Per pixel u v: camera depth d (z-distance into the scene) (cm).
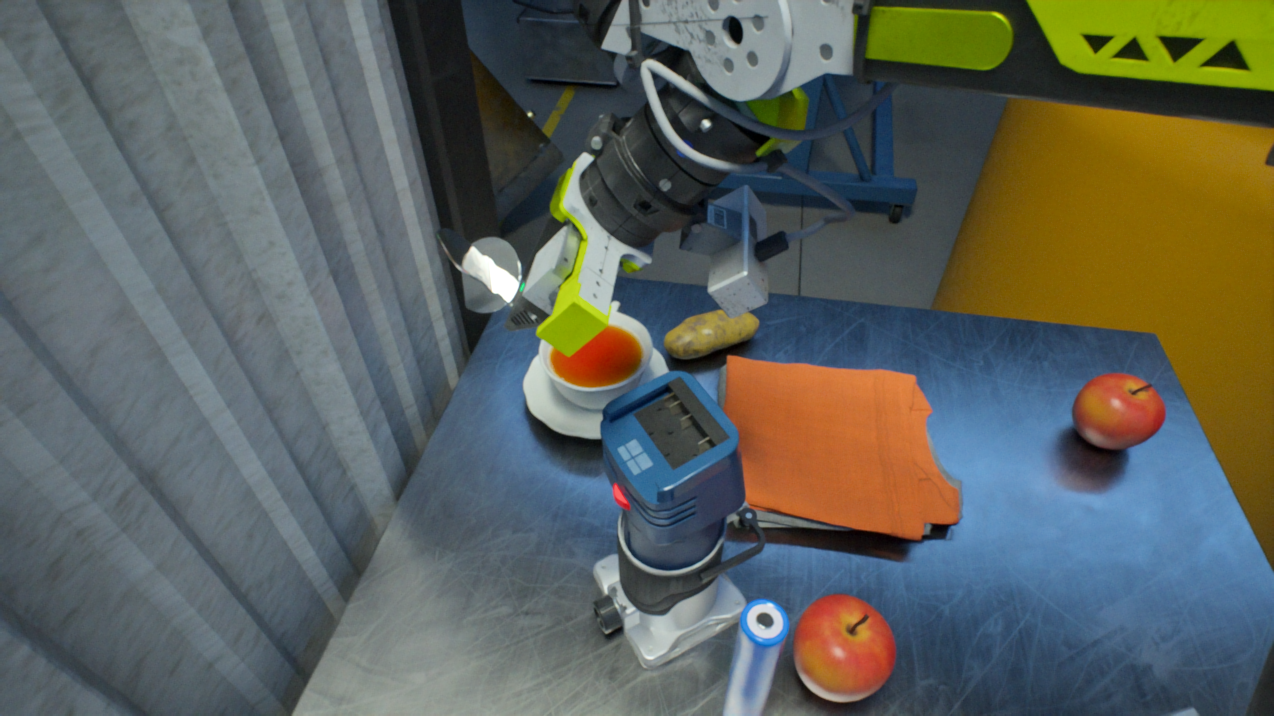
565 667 51.4
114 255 34.5
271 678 50.7
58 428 32.3
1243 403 115.9
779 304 79.7
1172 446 65.2
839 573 56.5
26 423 30.8
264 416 46.4
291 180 44.0
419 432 70.7
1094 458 64.3
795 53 27.7
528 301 39.1
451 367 76.7
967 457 64.5
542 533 59.2
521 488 62.4
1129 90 19.6
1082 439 65.9
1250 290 105.7
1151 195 109.3
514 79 336.3
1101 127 113.4
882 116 273.4
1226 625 53.3
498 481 62.9
